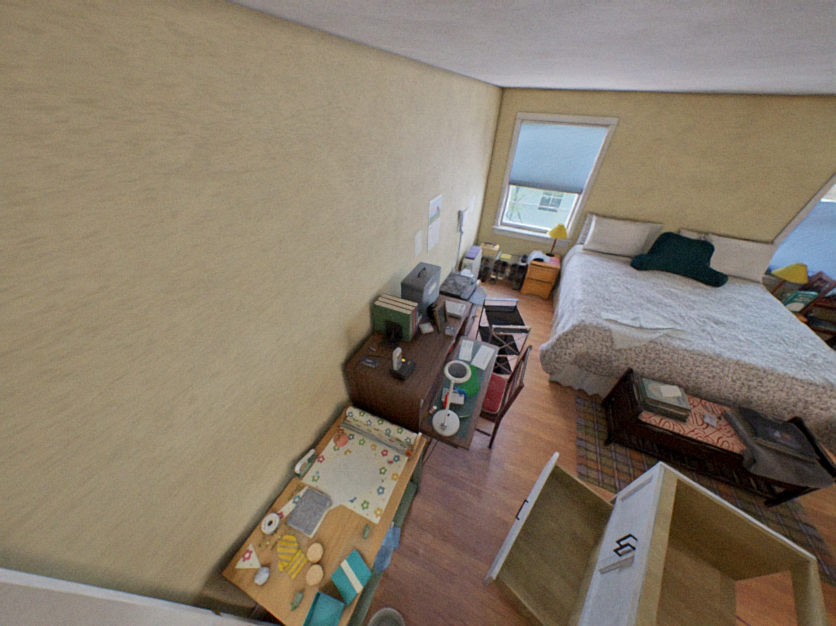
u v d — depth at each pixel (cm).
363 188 130.3
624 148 316.1
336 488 134.0
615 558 130.7
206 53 63.0
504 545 165.8
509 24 68.7
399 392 148.3
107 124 52.4
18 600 44.0
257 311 94.6
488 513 192.9
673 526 152.3
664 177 316.9
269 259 93.2
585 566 161.0
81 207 52.3
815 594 107.7
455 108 208.1
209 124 67.1
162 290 67.6
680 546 151.7
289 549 114.4
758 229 311.3
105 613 56.5
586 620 125.5
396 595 159.5
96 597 54.0
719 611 133.0
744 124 272.8
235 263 82.6
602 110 305.6
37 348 52.2
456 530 184.5
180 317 73.0
